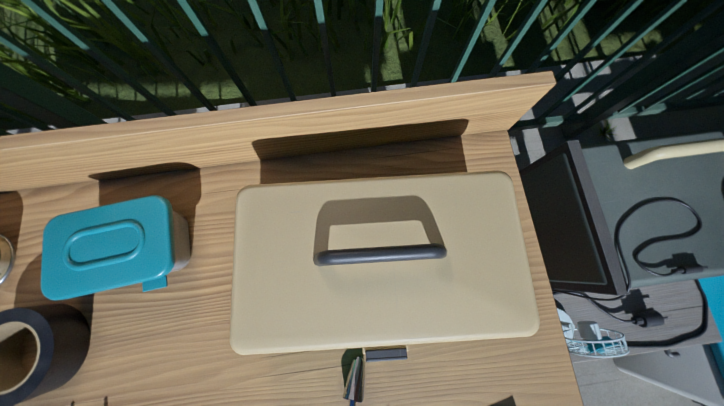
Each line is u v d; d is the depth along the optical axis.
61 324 0.366
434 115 0.386
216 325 0.397
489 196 0.314
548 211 0.578
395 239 0.303
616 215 0.481
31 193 0.444
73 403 0.375
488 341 0.390
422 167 0.451
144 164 0.415
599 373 1.113
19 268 0.417
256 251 0.301
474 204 0.312
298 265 0.298
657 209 0.483
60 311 0.380
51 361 0.344
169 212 0.368
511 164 0.451
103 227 0.356
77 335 0.378
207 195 0.442
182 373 0.383
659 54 1.457
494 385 0.377
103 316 0.400
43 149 0.342
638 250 0.466
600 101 1.133
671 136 0.523
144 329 0.396
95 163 0.392
